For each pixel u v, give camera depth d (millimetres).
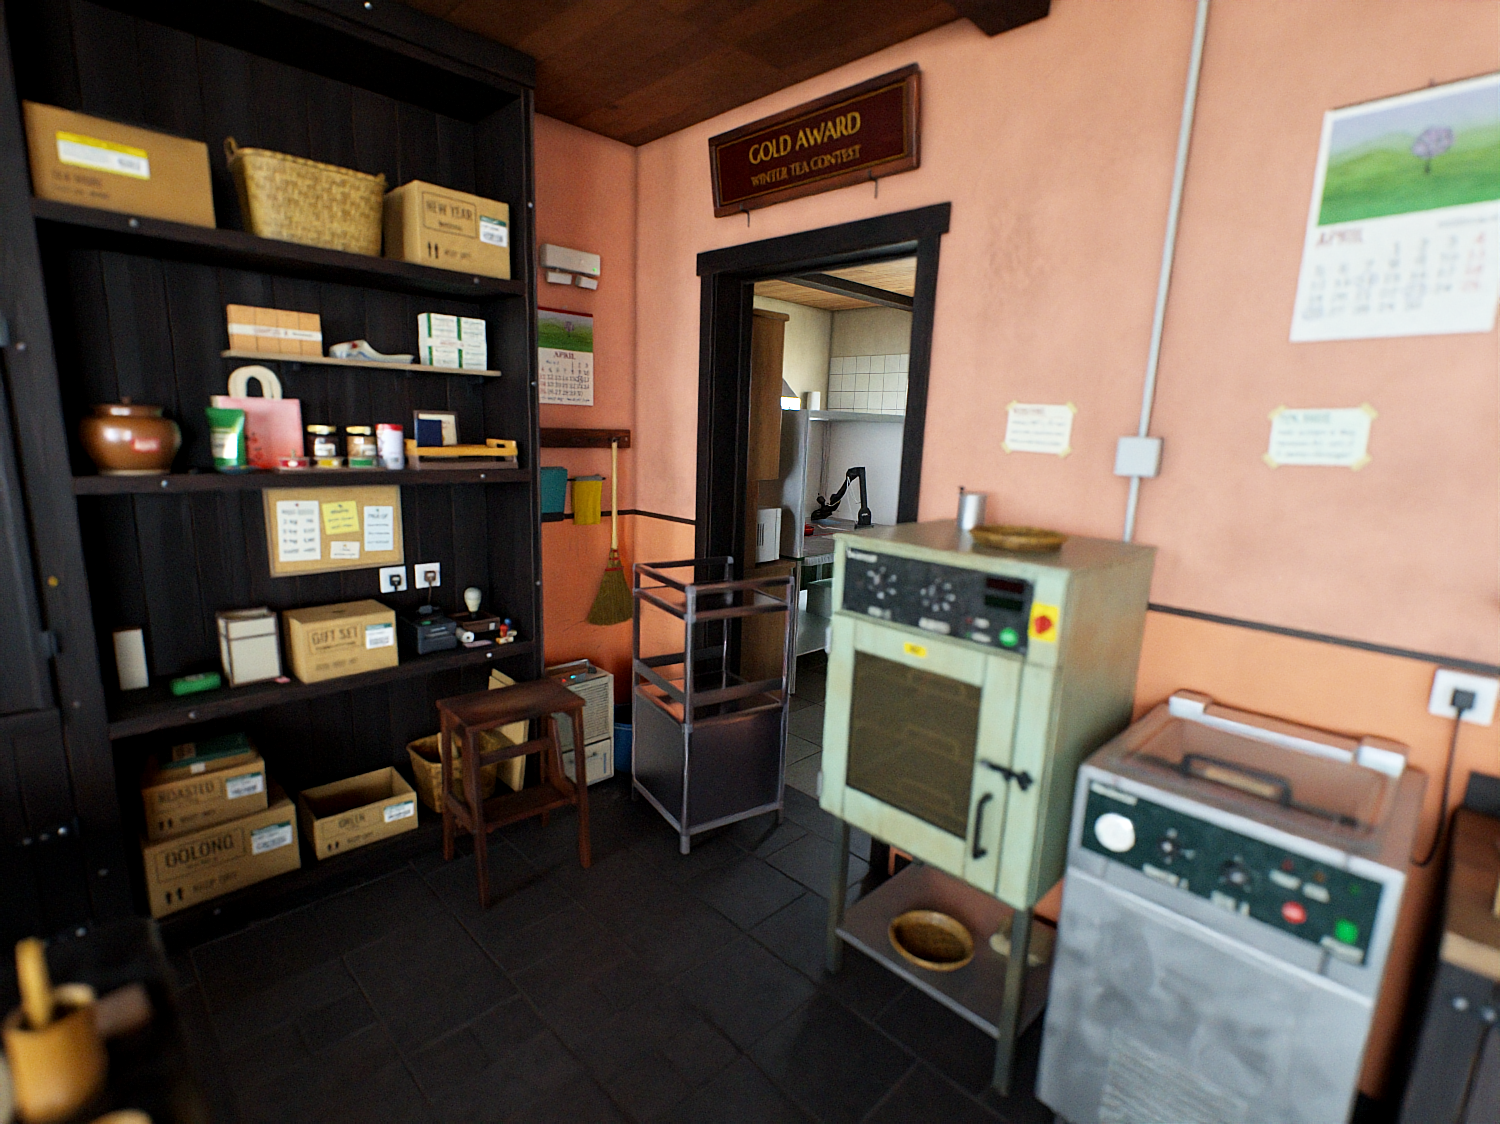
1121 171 1739
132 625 2093
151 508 2079
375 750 2637
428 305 2512
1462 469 1385
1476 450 1369
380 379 2444
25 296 1599
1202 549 1708
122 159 1684
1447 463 1398
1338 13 1436
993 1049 1792
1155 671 1810
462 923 2169
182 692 2004
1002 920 1997
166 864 1989
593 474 3105
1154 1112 1390
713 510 2933
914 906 2083
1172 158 1662
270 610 2330
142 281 1986
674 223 2879
